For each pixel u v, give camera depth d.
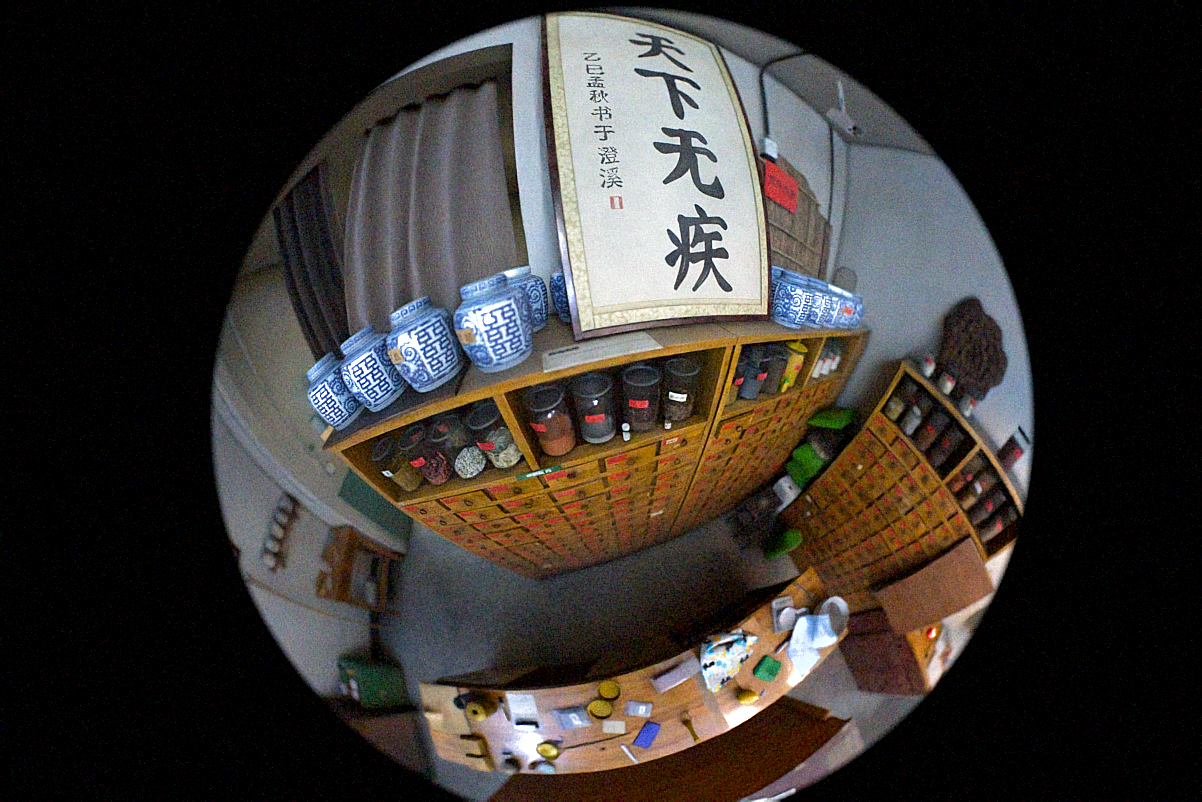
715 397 0.678
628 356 0.474
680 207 0.413
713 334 0.539
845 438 1.199
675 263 0.490
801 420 1.142
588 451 0.676
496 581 1.547
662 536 1.642
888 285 0.604
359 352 0.268
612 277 0.469
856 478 0.924
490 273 0.636
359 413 0.357
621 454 0.697
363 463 0.397
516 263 0.644
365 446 0.420
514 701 0.430
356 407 0.343
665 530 1.530
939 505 0.334
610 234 0.415
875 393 0.936
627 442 0.696
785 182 0.497
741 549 1.708
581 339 0.511
